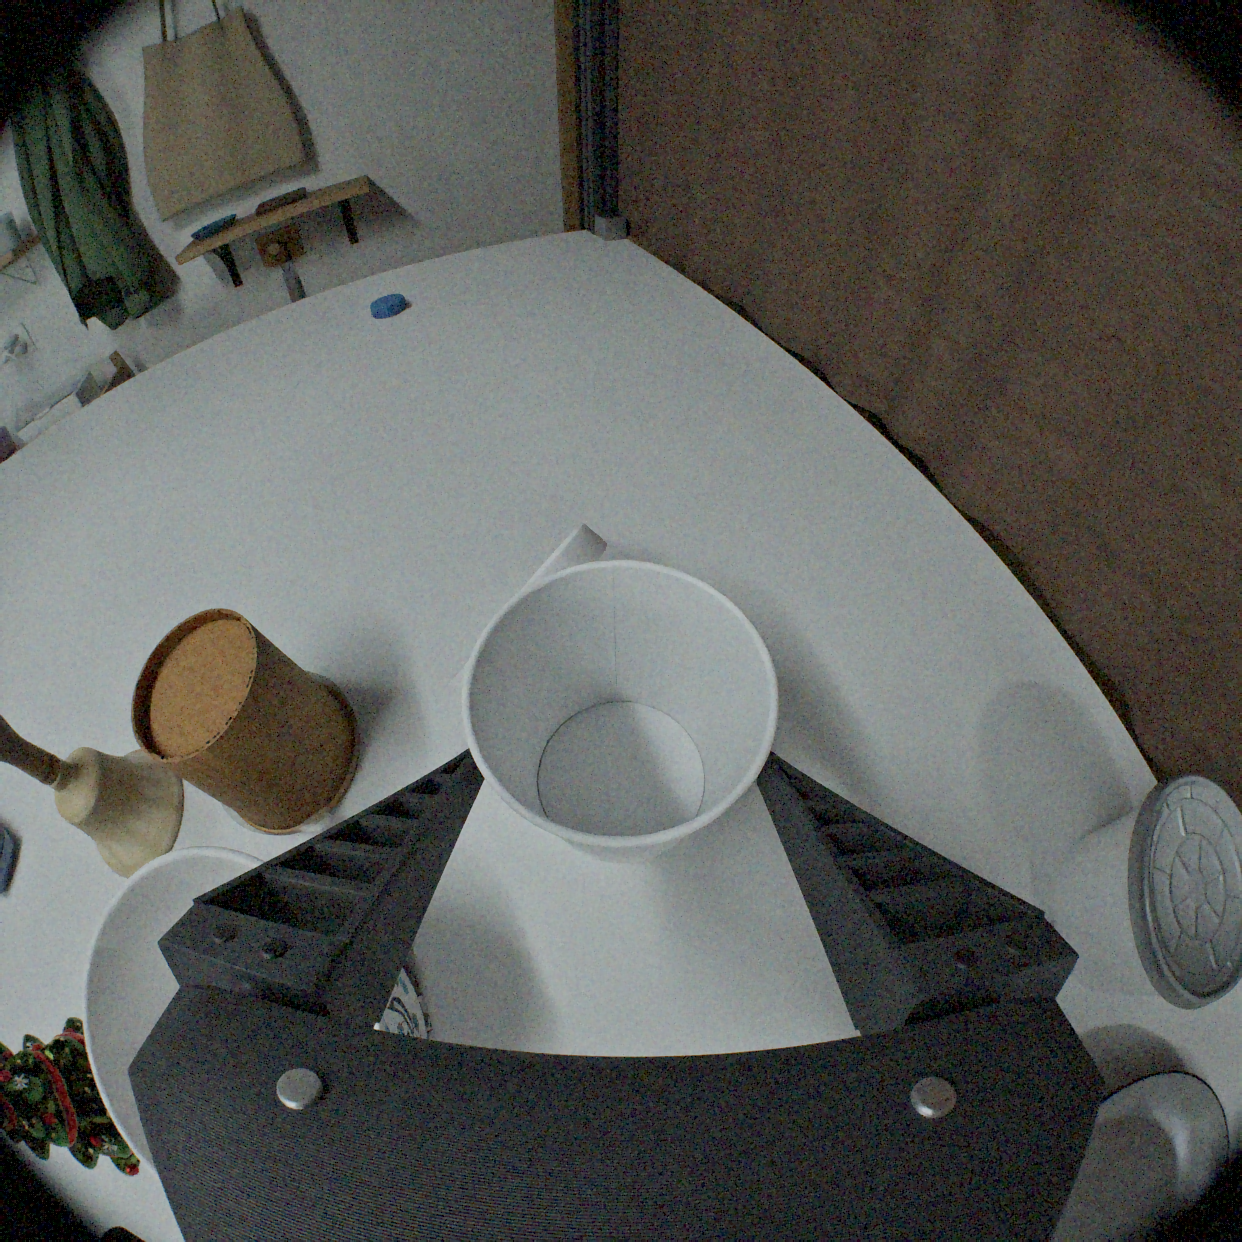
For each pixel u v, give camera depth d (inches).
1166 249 5.53
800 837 4.67
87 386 28.72
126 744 9.66
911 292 12.74
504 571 12.55
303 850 3.69
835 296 15.64
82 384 27.93
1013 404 10.95
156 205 23.27
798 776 5.61
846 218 13.43
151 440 16.80
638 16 15.16
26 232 17.53
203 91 17.99
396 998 6.25
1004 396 11.11
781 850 9.12
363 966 2.86
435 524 13.41
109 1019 4.46
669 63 15.60
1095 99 4.68
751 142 15.05
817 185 13.38
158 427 17.33
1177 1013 6.02
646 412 16.09
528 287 22.06
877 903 3.32
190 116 19.16
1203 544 7.35
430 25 23.22
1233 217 3.73
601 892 8.73
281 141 25.05
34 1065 2.99
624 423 15.75
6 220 15.28
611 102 20.11
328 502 13.99
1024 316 9.56
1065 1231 3.71
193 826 8.81
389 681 10.91
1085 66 4.36
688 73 15.48
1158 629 9.15
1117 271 6.81
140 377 20.80
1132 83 3.64
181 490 14.72
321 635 11.52
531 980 7.84
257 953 2.45
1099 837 7.80
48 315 24.27
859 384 16.21
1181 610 8.40
